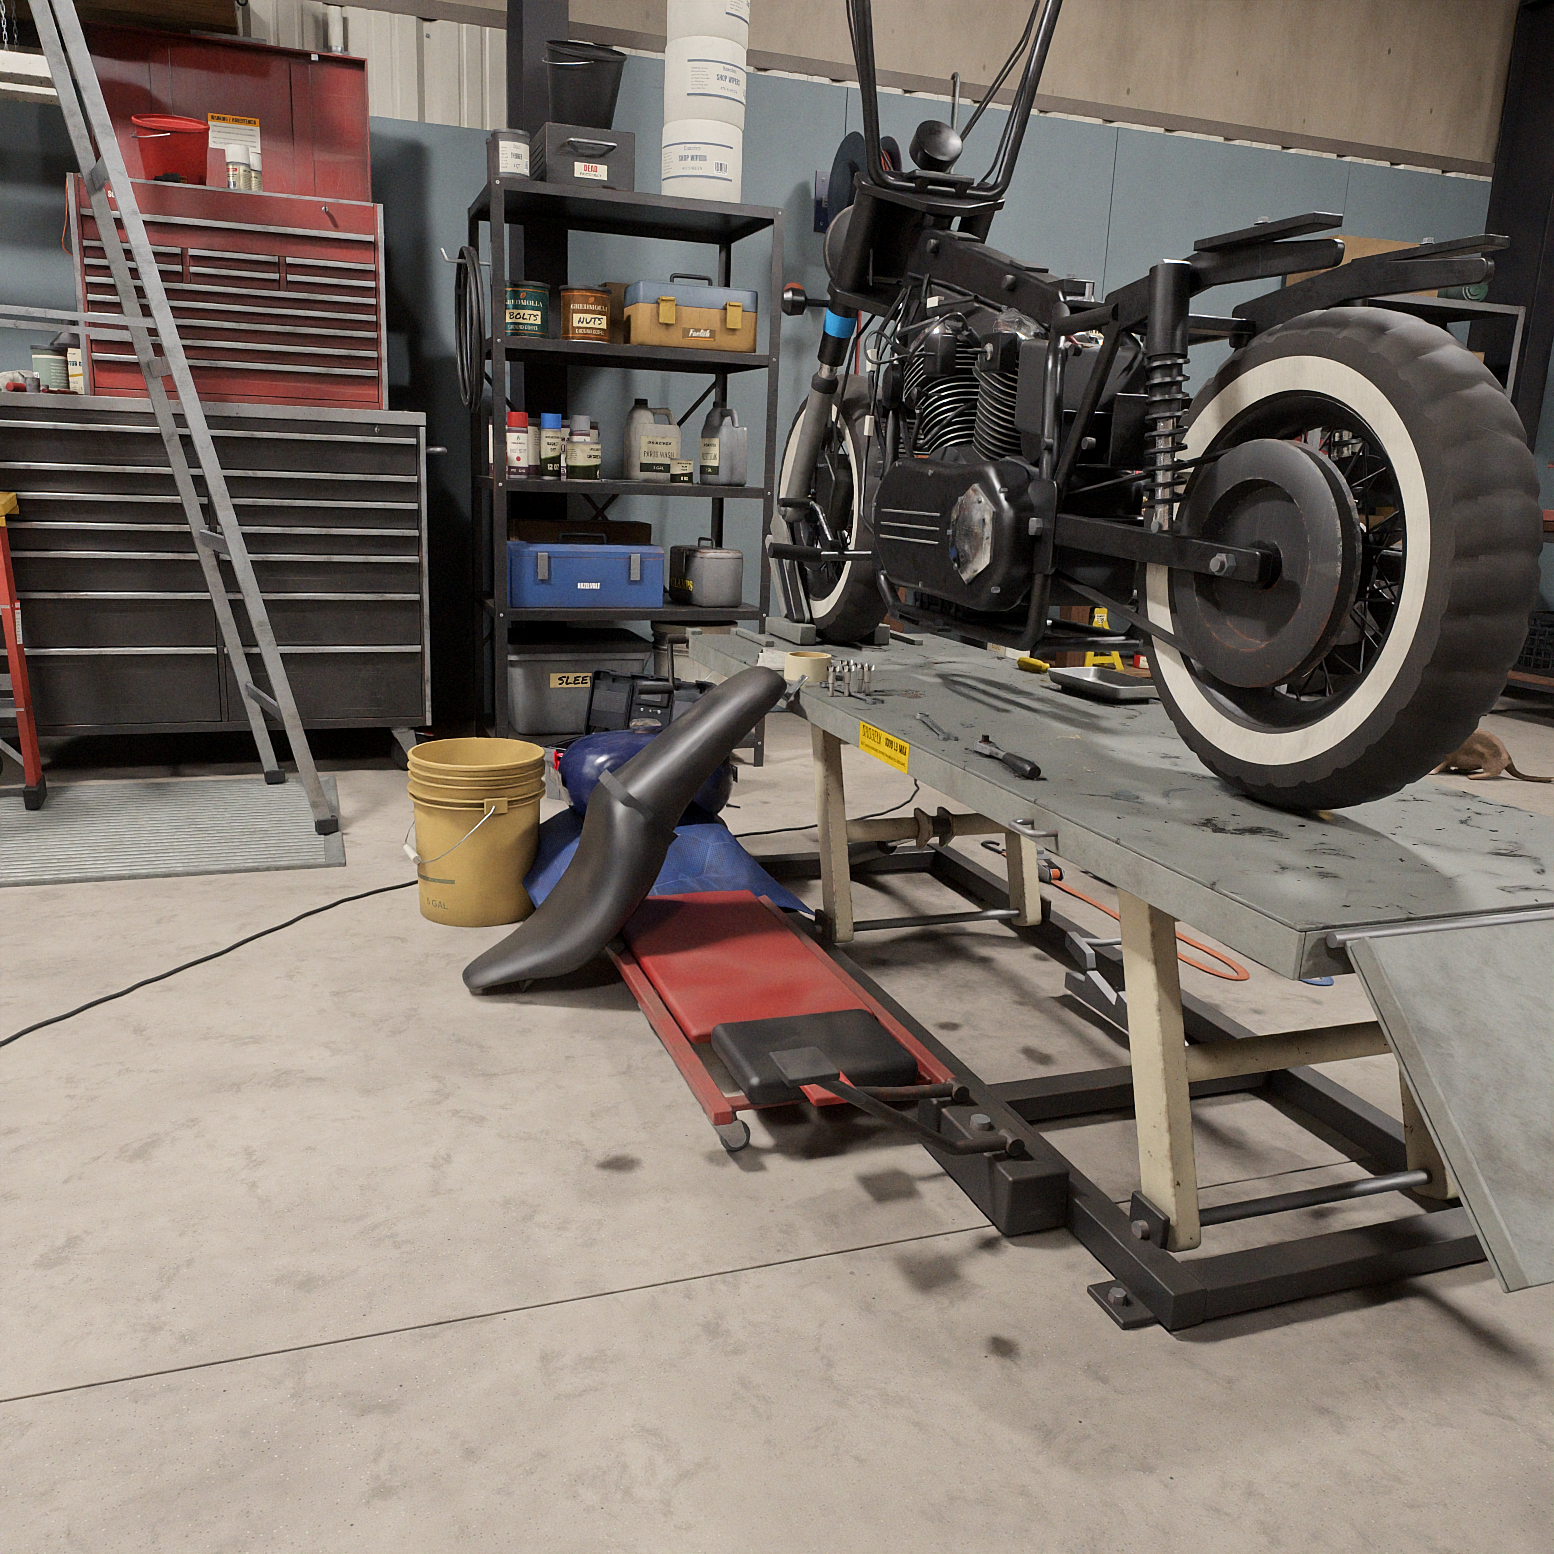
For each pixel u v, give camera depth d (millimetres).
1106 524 1935
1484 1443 1423
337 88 4183
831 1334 1558
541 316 3986
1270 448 1644
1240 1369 1526
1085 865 1645
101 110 2955
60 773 4012
